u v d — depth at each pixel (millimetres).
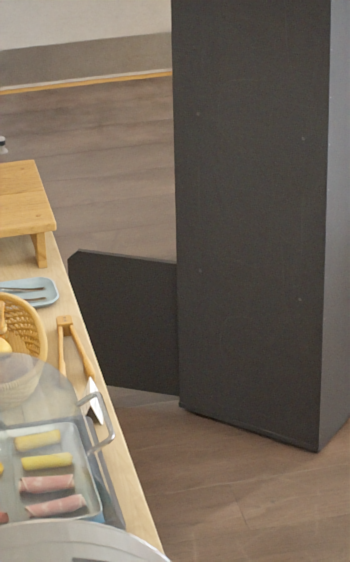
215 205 3863
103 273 4111
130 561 1911
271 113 3657
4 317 3058
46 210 3308
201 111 3760
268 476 3983
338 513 3849
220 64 3670
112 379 4270
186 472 4004
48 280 3257
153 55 6100
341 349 3996
